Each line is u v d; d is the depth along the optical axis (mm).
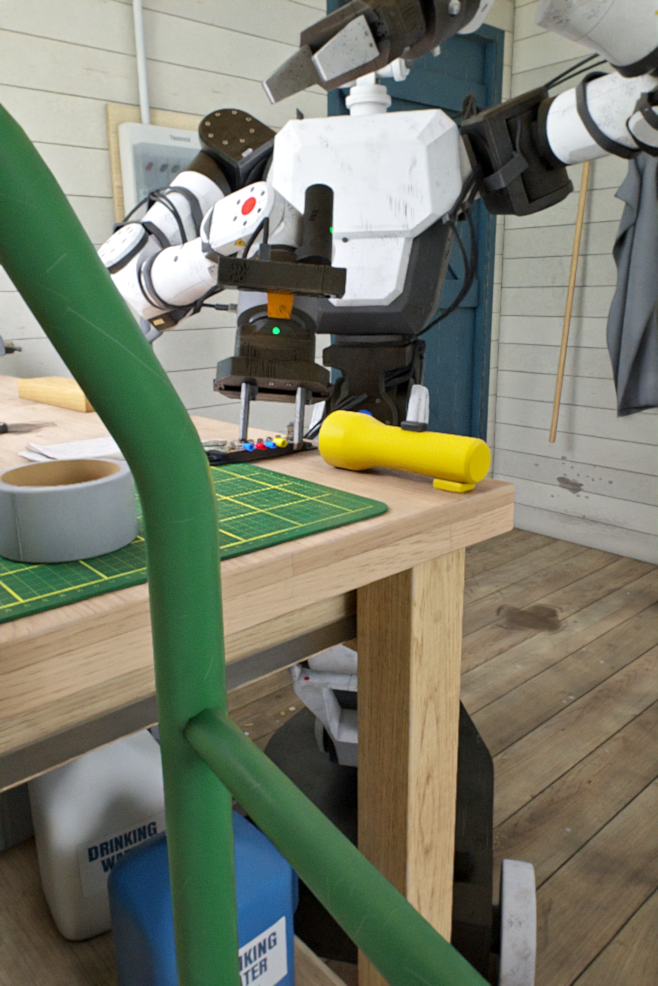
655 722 1860
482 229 3072
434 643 657
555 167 1000
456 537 607
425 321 1108
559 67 2813
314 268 707
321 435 694
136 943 768
